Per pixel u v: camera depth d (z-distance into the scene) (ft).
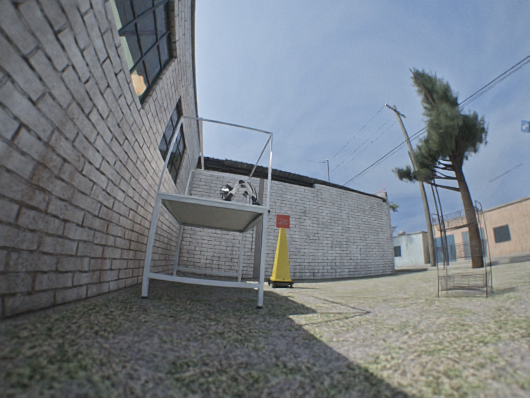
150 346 1.706
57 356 0.768
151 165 5.684
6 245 0.879
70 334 1.194
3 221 0.848
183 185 11.473
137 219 5.138
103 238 3.259
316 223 16.683
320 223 16.808
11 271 0.912
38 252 1.398
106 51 1.867
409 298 4.724
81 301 2.253
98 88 2.111
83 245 2.526
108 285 3.409
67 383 0.578
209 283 4.427
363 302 5.090
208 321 3.143
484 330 1.306
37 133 1.179
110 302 2.800
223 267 13.371
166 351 1.700
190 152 11.812
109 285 3.457
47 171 1.503
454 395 0.607
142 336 1.902
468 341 1.257
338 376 1.415
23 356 0.516
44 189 1.491
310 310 4.499
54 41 0.867
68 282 2.010
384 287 7.963
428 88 15.640
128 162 4.047
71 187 2.094
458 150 13.222
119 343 1.512
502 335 0.979
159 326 2.412
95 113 2.282
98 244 3.058
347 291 7.659
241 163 16.287
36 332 0.864
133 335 1.843
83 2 0.899
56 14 0.688
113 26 1.683
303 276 14.914
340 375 1.429
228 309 4.238
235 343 2.303
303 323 3.400
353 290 7.855
